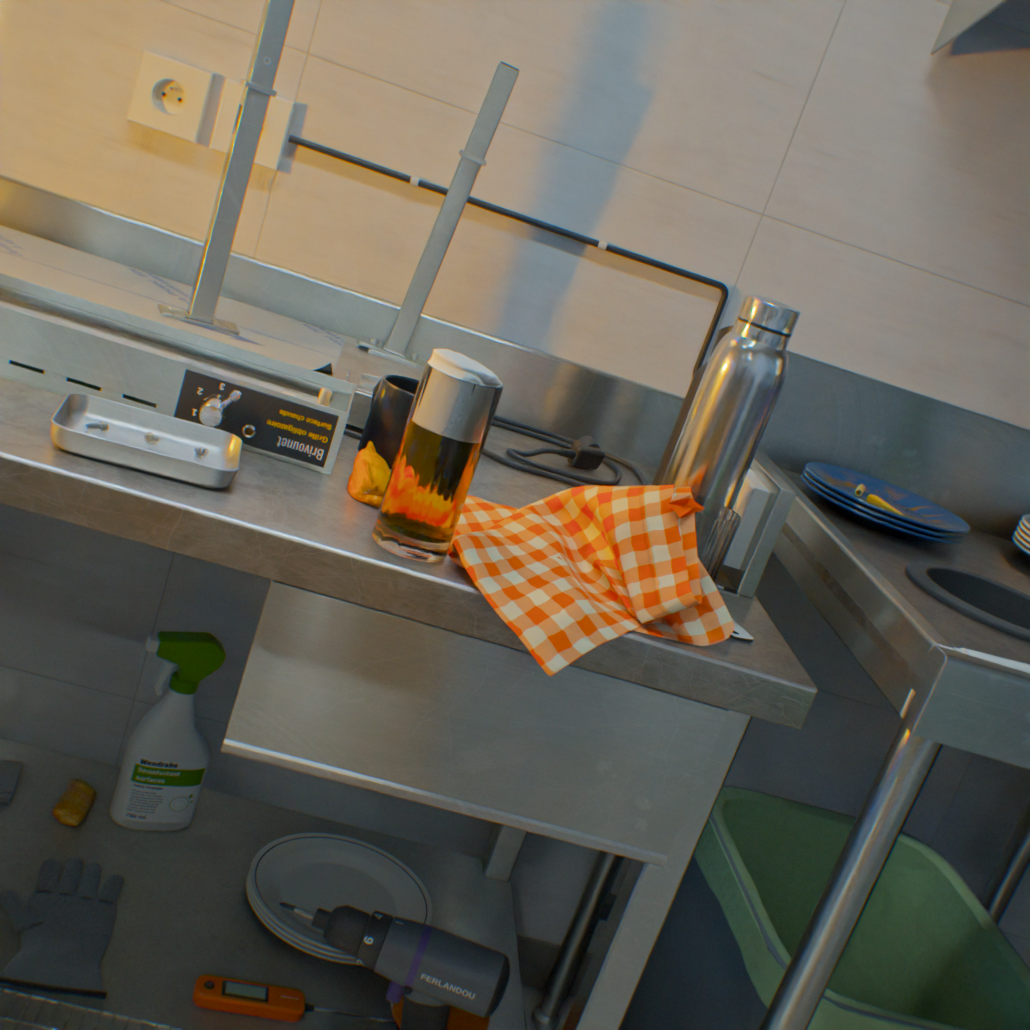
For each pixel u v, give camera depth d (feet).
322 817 6.094
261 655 3.387
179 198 5.144
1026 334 5.537
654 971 5.137
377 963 4.110
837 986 5.540
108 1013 4.357
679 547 3.496
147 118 4.985
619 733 3.527
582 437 5.037
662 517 3.548
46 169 5.080
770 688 3.466
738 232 5.321
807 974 3.732
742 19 5.055
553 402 5.373
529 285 5.339
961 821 6.313
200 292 4.419
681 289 5.383
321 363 4.513
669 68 5.097
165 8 4.918
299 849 5.457
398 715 3.468
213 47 4.972
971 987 4.833
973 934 4.904
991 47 5.148
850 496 4.859
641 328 5.426
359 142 5.115
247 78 4.236
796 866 5.364
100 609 5.688
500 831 5.843
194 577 5.666
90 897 4.836
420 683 3.441
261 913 4.986
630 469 5.303
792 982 3.763
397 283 5.304
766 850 5.321
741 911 4.433
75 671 5.776
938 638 3.362
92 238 5.048
